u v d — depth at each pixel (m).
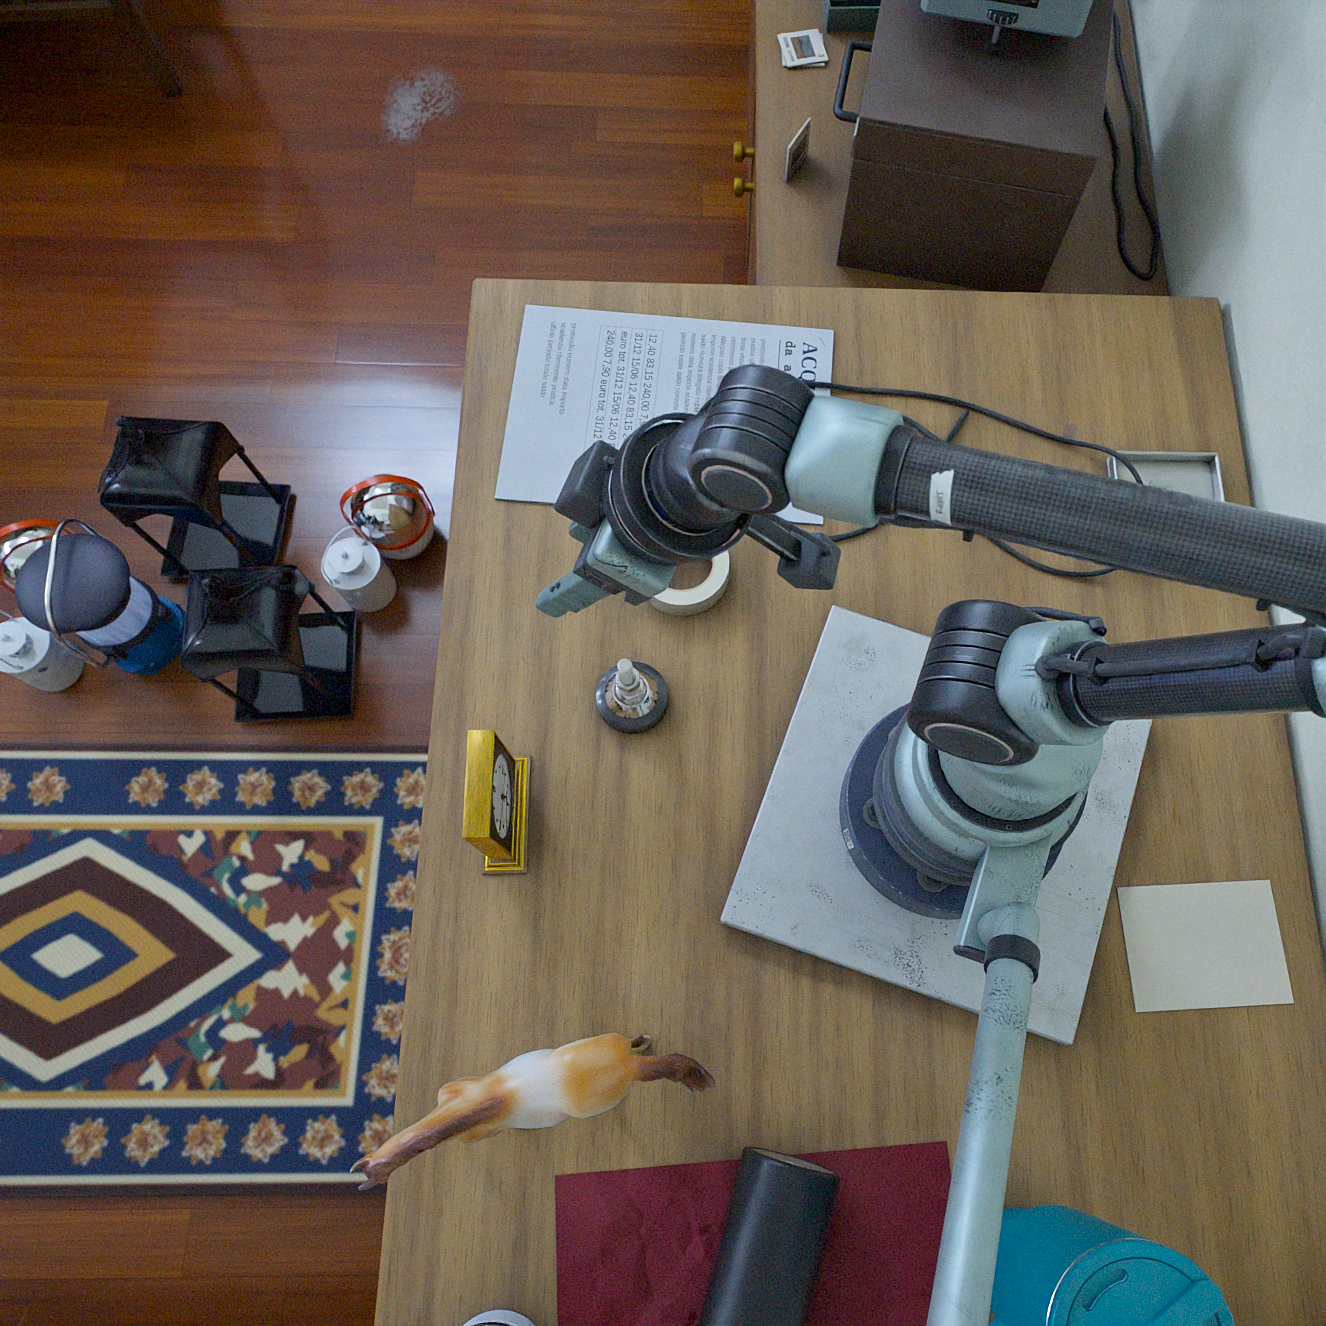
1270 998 0.864
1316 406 0.917
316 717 1.762
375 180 2.116
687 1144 0.813
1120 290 1.191
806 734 0.896
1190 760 0.923
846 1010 0.848
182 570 1.849
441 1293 0.776
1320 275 0.913
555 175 2.139
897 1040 0.843
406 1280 0.777
